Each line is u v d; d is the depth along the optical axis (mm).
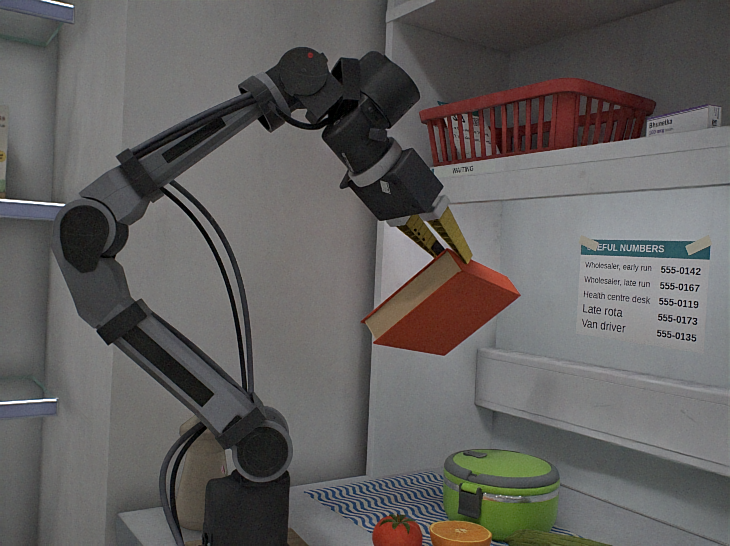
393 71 751
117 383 929
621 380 977
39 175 1328
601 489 1055
